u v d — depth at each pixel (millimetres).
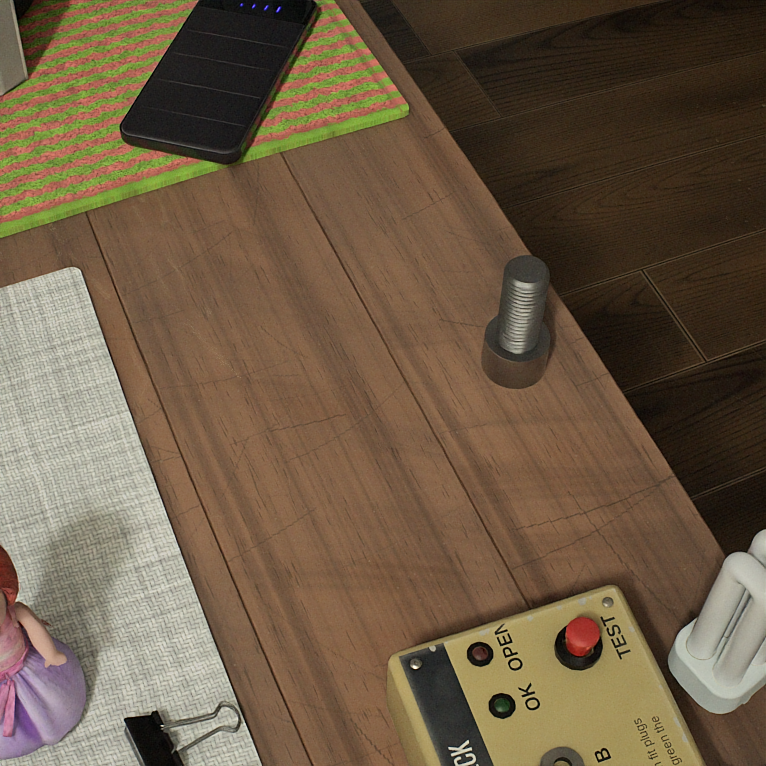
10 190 690
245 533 575
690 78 1922
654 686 483
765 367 1601
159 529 572
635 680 485
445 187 700
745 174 1802
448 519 580
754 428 1546
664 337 1626
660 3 2031
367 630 548
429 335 641
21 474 587
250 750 513
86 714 520
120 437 600
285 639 545
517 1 2022
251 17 758
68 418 606
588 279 1680
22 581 555
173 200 692
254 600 555
